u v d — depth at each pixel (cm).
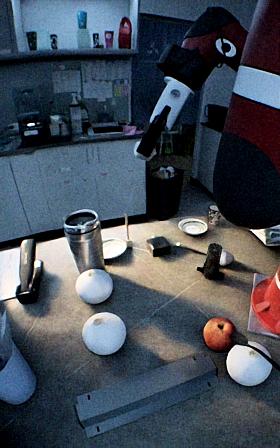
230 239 80.5
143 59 199.6
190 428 38.7
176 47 35.8
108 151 183.3
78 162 178.0
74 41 156.3
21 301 50.3
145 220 251.7
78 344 46.9
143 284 61.2
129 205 229.4
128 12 154.9
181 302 58.6
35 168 164.2
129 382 42.8
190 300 59.4
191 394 42.9
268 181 25.7
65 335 47.8
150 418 39.0
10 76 152.3
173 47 35.7
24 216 185.4
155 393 39.9
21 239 200.7
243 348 43.6
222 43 35.3
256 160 24.1
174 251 72.2
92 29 154.8
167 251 70.3
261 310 56.7
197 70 38.7
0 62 137.2
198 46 35.6
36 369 41.3
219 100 261.5
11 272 57.5
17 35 116.2
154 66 208.1
